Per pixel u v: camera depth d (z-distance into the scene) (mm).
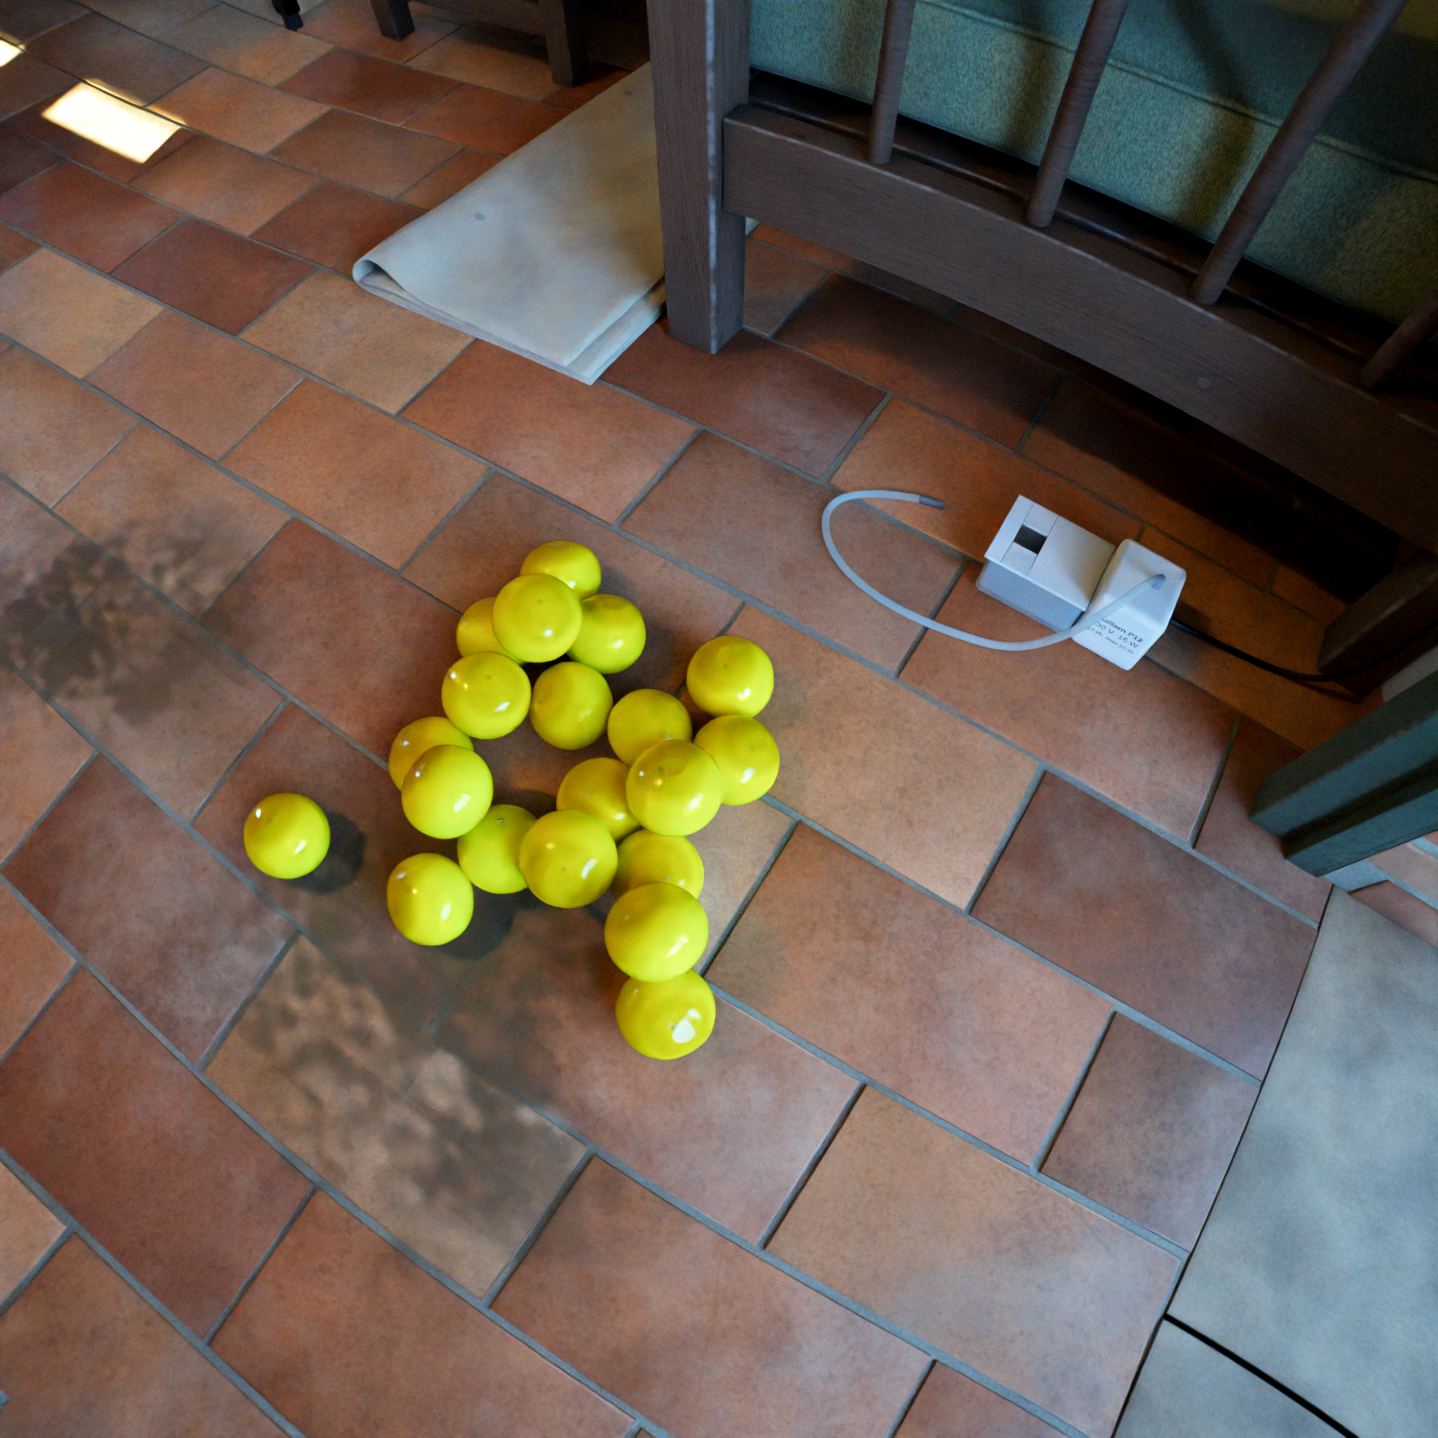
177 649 780
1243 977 665
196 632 787
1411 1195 591
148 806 717
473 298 942
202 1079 628
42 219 1067
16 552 830
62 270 1022
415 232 949
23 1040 631
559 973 669
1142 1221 590
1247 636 793
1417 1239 579
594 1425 535
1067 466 870
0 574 819
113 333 967
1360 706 762
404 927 627
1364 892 671
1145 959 673
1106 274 598
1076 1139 617
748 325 945
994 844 712
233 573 814
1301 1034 644
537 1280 576
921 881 700
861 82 618
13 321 981
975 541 830
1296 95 486
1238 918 685
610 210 1018
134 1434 528
